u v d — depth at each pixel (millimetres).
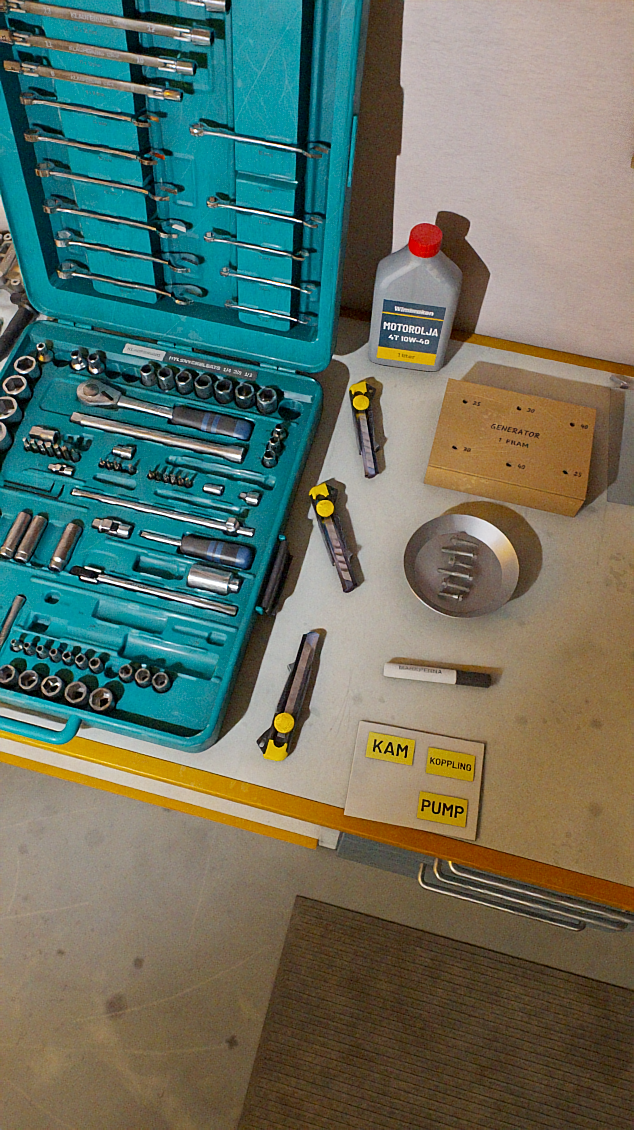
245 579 971
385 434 1107
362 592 998
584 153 902
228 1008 1571
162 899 1658
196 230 1013
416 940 1625
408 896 1667
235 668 909
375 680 946
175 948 1617
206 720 892
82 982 1588
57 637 934
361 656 960
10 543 979
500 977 1598
